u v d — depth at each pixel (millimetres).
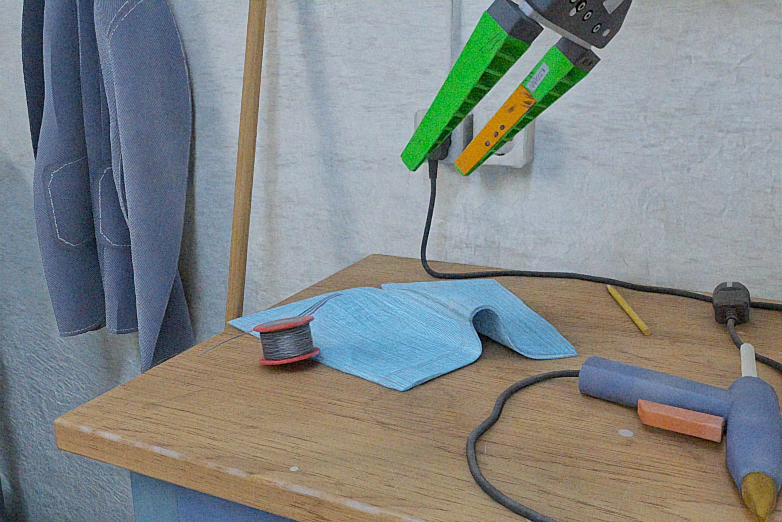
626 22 801
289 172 1039
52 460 1445
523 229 910
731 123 781
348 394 563
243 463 464
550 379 590
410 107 935
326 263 1049
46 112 1034
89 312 1130
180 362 625
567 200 878
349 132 982
